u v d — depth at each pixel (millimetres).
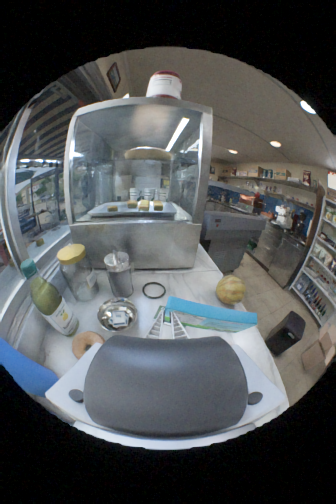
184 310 152
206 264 530
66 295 301
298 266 1281
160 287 396
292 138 554
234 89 297
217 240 1420
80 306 282
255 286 1634
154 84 146
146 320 284
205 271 486
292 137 534
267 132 820
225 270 1783
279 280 1599
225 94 433
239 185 3353
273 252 1773
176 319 135
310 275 1033
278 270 1626
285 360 476
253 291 1539
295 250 1269
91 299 314
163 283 414
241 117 772
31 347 89
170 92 171
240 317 143
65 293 306
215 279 443
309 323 717
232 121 958
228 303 305
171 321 130
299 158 887
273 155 1450
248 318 140
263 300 1358
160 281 421
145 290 379
